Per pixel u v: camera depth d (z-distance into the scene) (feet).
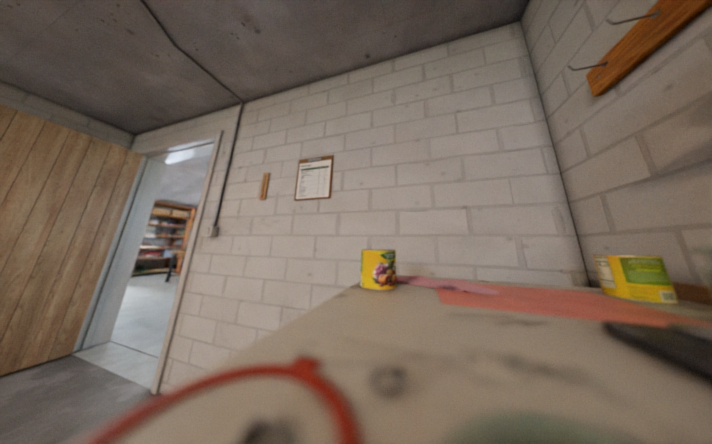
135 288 10.104
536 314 0.789
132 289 9.878
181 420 0.283
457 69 2.851
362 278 1.254
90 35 3.047
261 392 0.340
